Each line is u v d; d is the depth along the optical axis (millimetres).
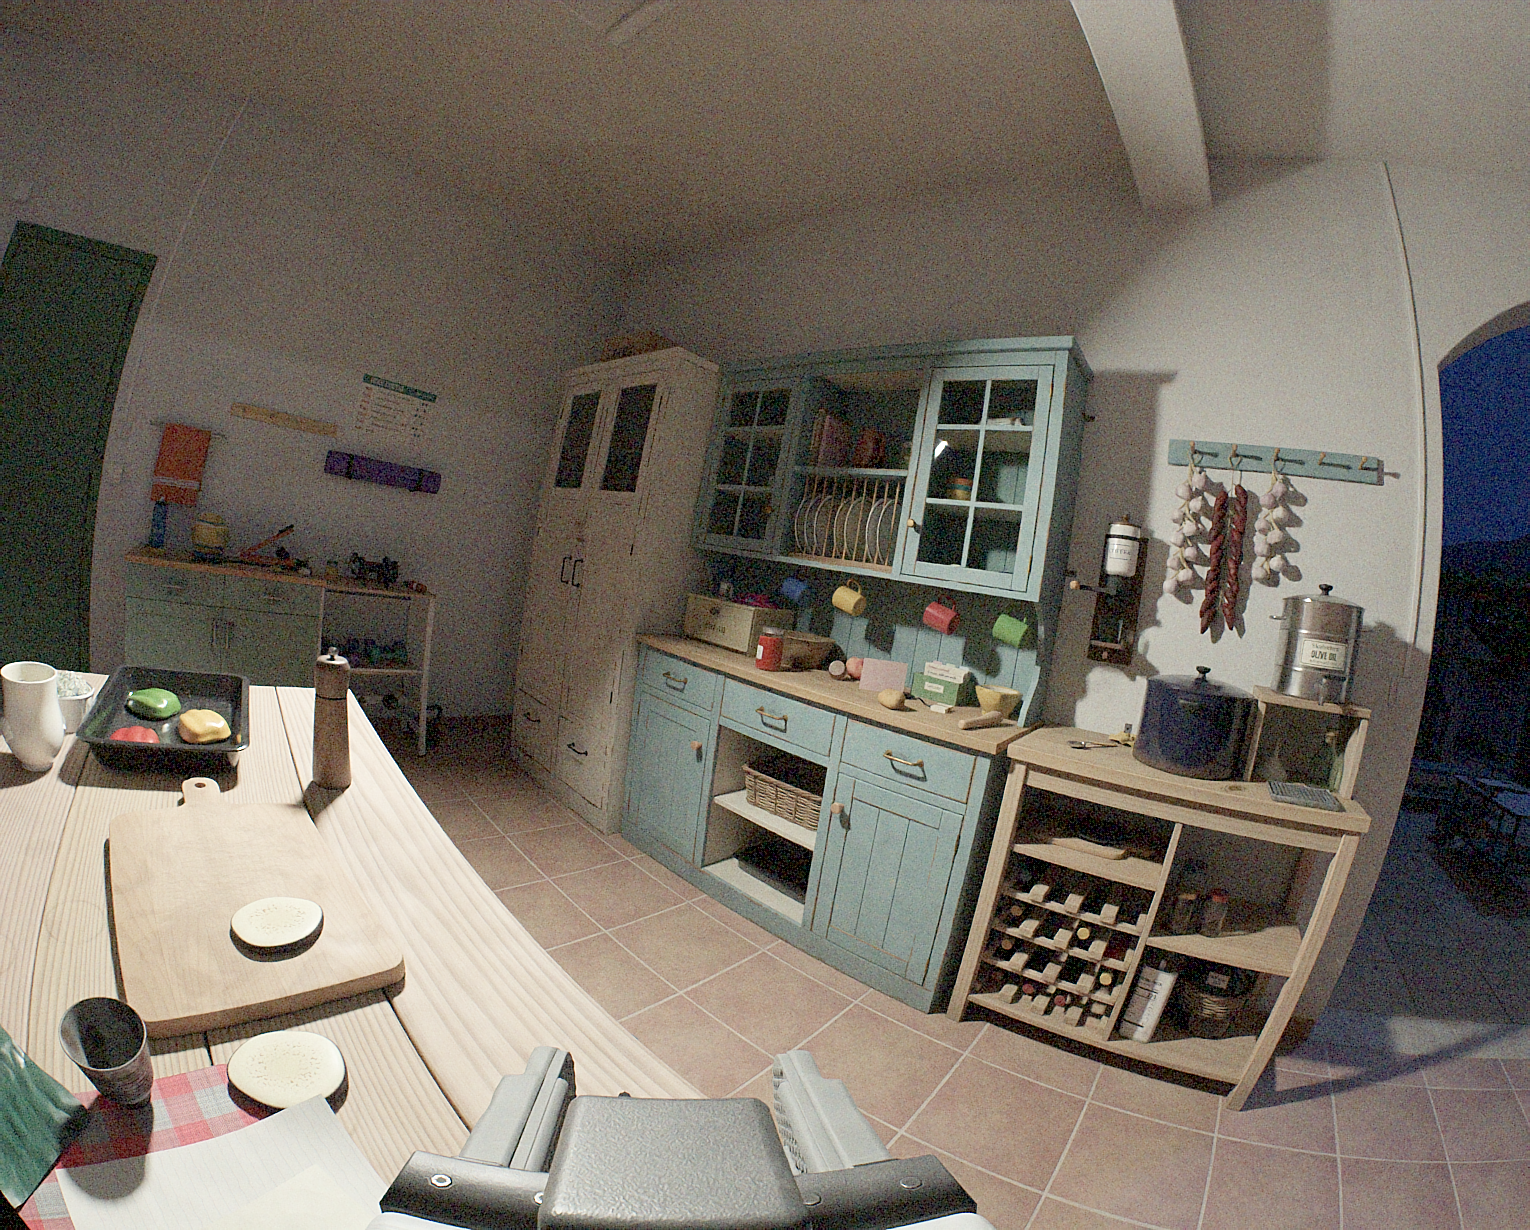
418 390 2539
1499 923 1502
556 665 2521
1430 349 1251
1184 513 1650
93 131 729
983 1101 1086
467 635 2934
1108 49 1155
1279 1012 966
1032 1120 1012
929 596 2107
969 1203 60
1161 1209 676
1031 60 1478
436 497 2712
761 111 1938
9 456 793
